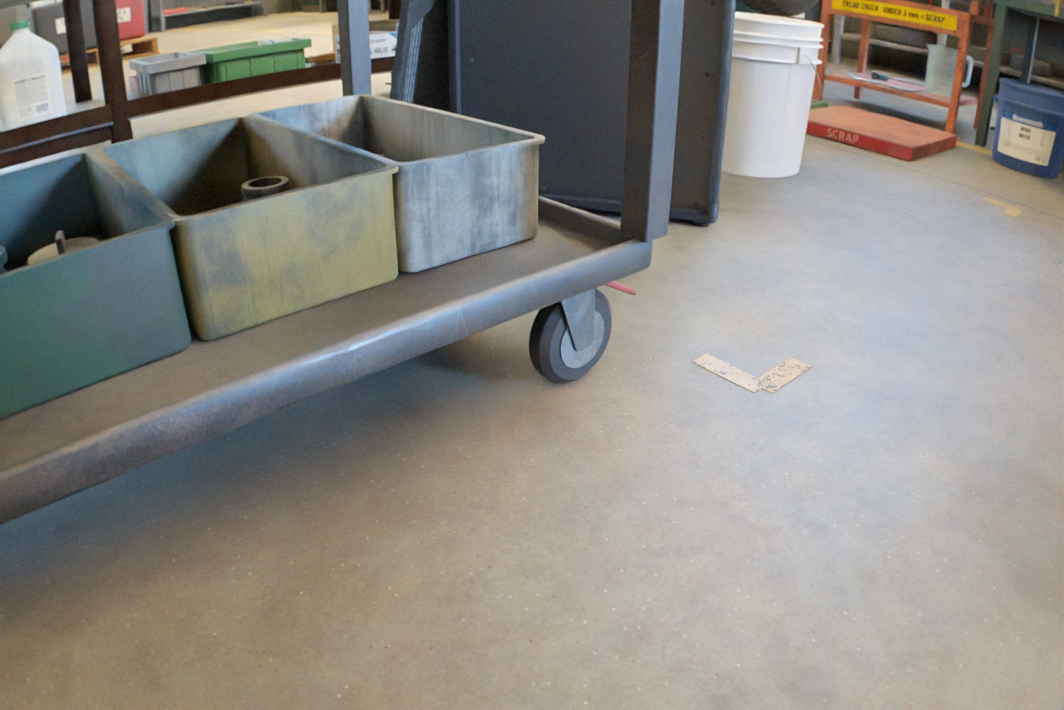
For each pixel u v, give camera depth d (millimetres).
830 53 4868
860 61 2782
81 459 408
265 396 490
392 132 952
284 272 594
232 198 914
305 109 941
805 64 1450
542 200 825
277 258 584
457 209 695
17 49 1351
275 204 564
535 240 778
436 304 637
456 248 714
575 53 1182
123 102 1545
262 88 1788
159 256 513
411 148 926
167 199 857
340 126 987
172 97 1630
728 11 1066
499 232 742
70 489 408
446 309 577
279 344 572
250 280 575
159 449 446
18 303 445
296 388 506
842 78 2517
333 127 980
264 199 550
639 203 692
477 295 596
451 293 658
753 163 1571
